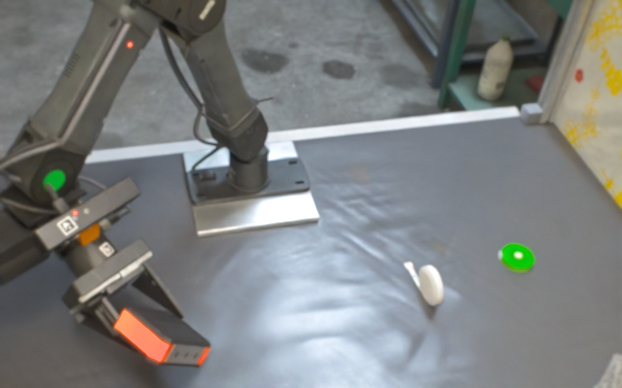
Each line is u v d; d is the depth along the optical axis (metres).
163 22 0.827
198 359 0.800
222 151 1.163
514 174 1.190
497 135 1.264
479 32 2.771
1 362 0.865
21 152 0.727
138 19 0.731
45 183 0.759
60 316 0.920
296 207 1.081
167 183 1.114
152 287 0.839
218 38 0.841
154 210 1.070
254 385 0.867
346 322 0.945
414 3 2.903
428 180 1.163
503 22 2.841
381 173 1.168
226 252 1.019
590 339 0.953
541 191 1.163
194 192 1.074
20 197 0.790
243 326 0.929
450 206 1.122
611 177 1.164
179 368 0.877
